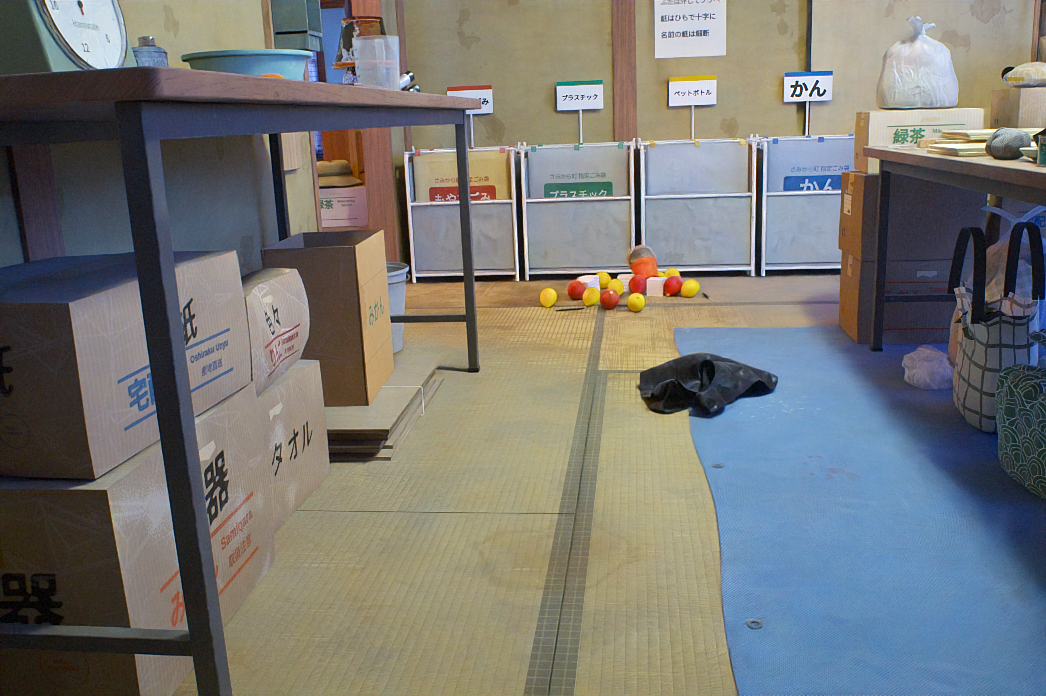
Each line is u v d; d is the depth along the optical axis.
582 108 4.013
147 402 1.092
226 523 1.269
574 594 1.320
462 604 1.305
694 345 2.693
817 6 3.843
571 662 1.154
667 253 3.791
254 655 1.196
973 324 1.881
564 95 4.008
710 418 2.047
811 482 1.672
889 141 2.506
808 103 3.910
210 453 1.226
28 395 0.981
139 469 1.048
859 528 1.478
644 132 4.036
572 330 2.963
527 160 3.838
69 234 1.643
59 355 0.966
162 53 1.718
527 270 3.860
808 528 1.486
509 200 3.800
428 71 4.076
